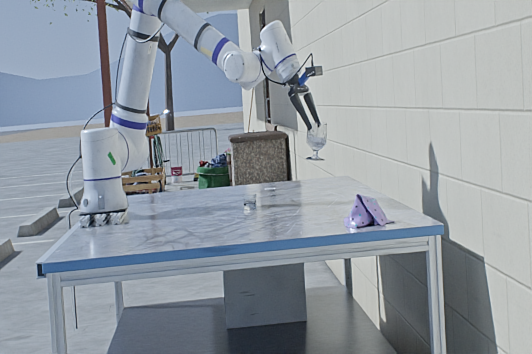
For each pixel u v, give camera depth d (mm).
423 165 3545
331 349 3582
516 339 2569
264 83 12866
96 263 2770
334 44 5728
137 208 4034
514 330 2582
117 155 3677
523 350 2517
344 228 2933
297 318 4066
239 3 14652
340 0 5377
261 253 2819
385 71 4173
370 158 4696
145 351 3788
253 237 2905
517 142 2458
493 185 2688
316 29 6577
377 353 3478
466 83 2899
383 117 4286
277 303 4055
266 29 3478
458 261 3124
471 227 2942
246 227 3145
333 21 5711
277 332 3908
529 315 2450
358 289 5361
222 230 3122
